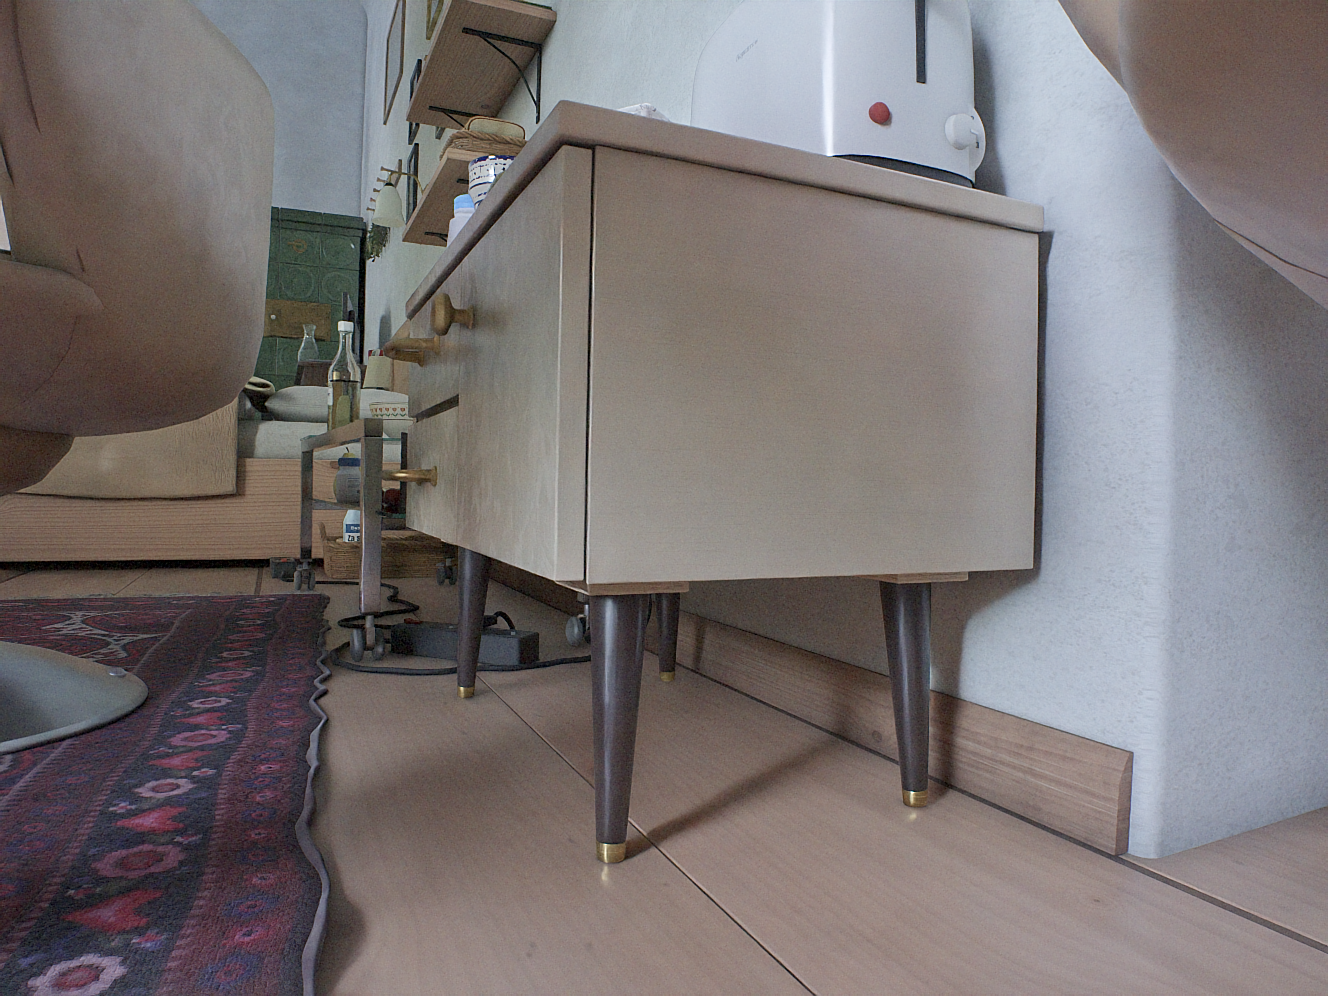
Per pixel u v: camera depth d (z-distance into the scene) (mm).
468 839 584
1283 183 275
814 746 815
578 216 478
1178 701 565
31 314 631
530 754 775
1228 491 583
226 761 706
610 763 551
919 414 580
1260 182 282
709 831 608
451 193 1940
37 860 504
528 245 535
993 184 692
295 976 398
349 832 588
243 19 5869
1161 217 558
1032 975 423
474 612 964
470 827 605
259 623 1394
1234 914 481
